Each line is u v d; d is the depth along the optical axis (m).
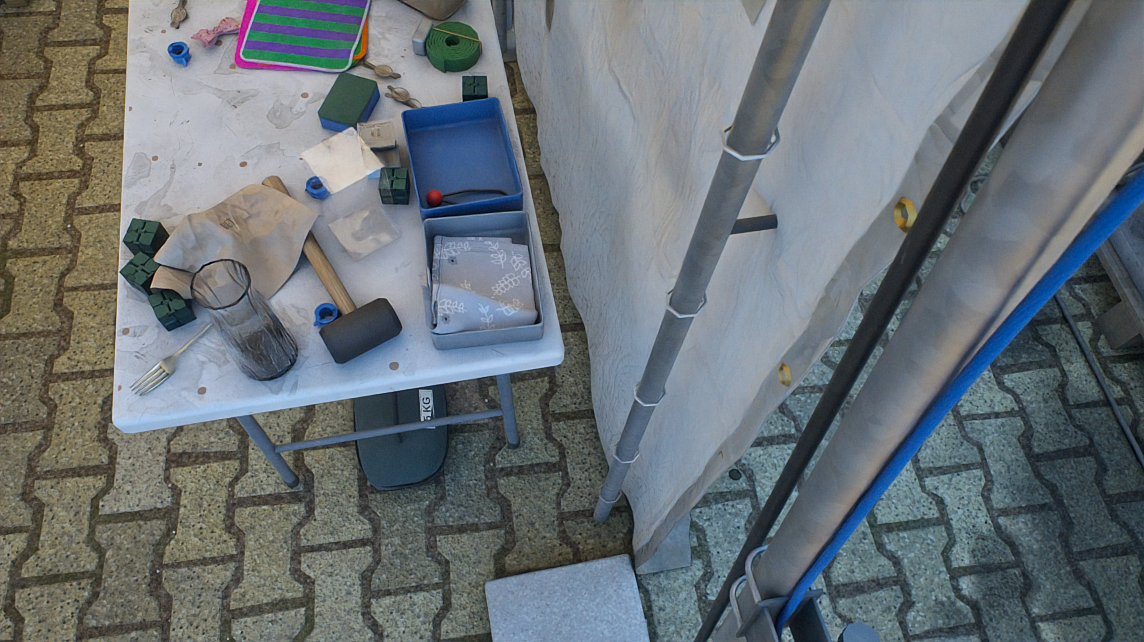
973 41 0.437
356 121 1.267
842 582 1.768
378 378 1.119
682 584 1.744
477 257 1.201
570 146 1.741
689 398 1.162
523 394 1.911
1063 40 0.384
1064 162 0.304
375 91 1.306
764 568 0.691
